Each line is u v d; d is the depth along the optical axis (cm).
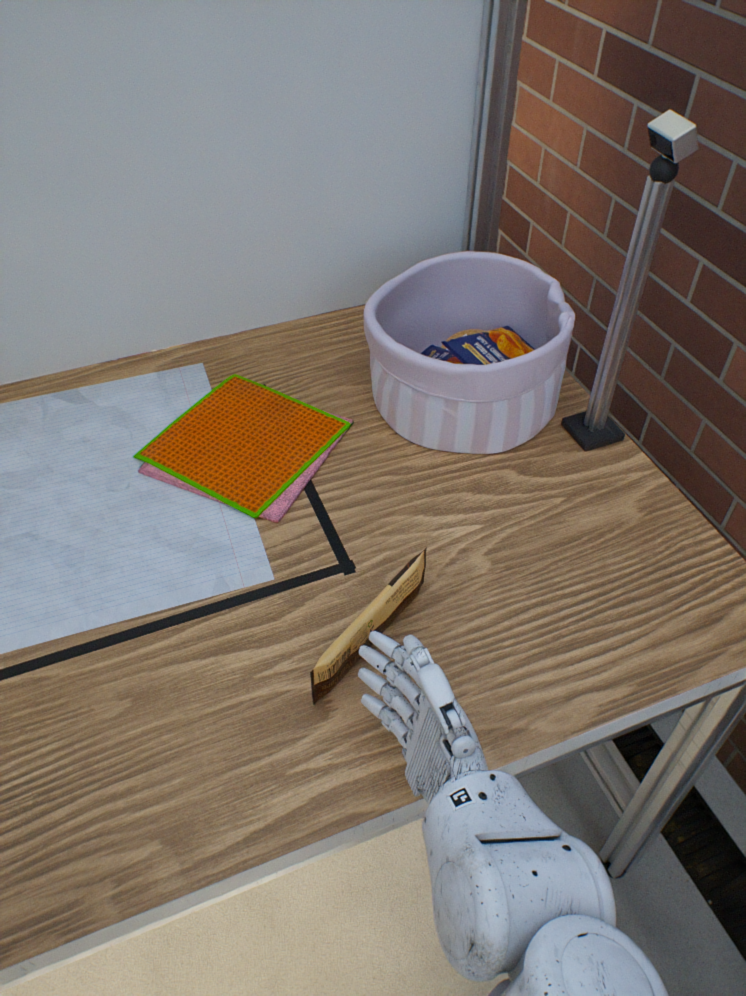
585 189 136.9
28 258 98.9
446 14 97.9
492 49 99.7
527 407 94.8
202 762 71.0
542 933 43.4
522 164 152.9
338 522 91.4
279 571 86.3
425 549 80.8
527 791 143.8
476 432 95.8
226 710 74.6
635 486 95.5
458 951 46.7
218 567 86.7
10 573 86.1
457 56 102.1
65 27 83.8
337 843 68.2
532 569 86.5
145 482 95.9
